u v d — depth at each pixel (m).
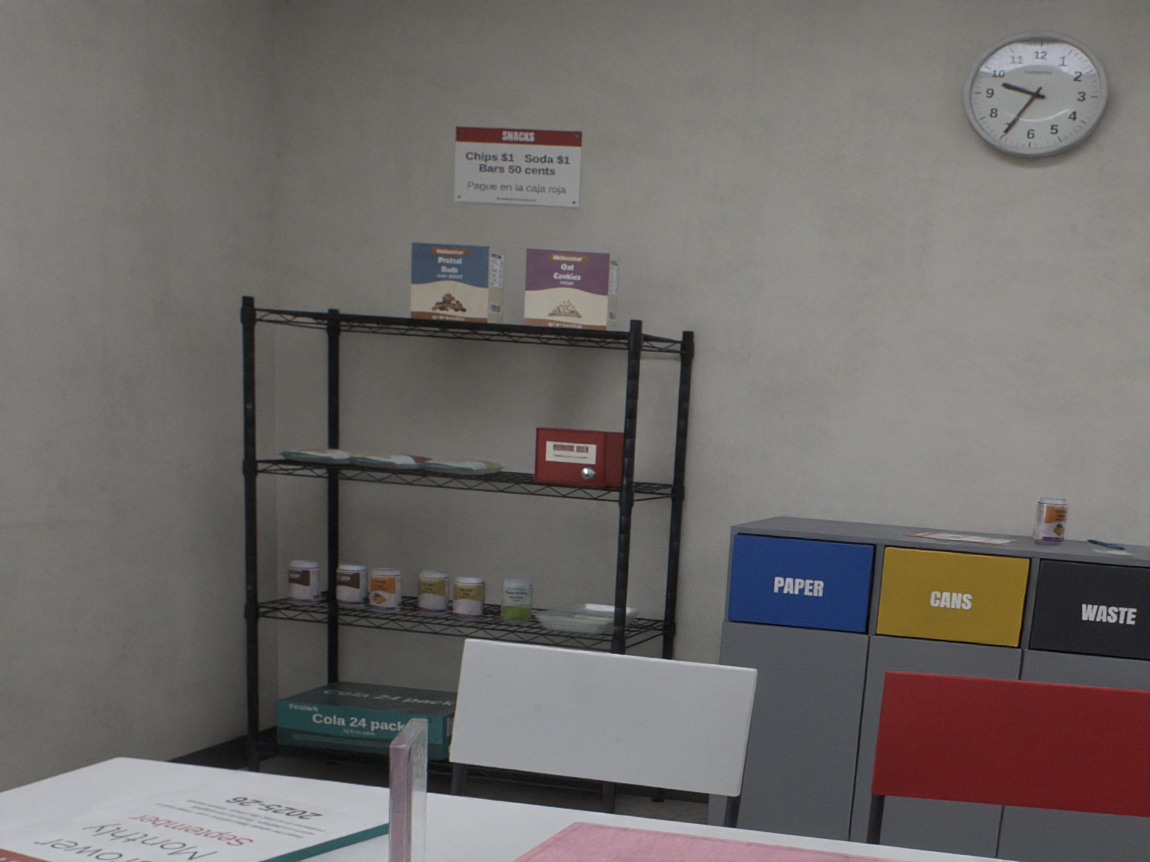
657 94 3.217
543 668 1.900
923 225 3.187
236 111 3.250
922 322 3.237
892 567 2.970
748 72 3.173
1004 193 3.141
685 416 3.347
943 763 1.906
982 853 3.084
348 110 3.346
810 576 3.004
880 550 2.982
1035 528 3.097
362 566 3.340
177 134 3.079
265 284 3.443
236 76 3.233
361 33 3.298
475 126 3.304
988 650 2.975
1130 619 2.910
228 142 3.240
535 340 3.401
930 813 3.082
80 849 1.112
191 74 3.093
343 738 3.352
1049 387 3.224
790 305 3.279
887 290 3.234
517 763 1.912
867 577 2.984
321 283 3.458
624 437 3.046
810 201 3.216
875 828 1.927
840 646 3.027
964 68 3.094
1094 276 3.151
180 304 3.167
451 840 1.229
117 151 2.920
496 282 3.145
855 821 3.116
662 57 3.196
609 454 3.099
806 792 3.119
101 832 1.155
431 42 3.276
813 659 3.044
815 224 3.226
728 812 1.869
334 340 3.448
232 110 3.237
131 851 1.116
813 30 3.129
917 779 1.910
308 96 3.354
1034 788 1.901
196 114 3.126
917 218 3.185
